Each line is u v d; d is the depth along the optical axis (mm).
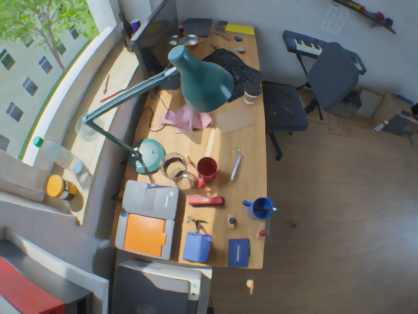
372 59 1213
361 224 1279
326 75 945
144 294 495
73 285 174
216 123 836
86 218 497
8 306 58
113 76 735
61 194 440
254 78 972
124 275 521
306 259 1193
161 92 921
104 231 652
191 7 1190
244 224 656
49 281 150
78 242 473
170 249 567
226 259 600
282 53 1511
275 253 1231
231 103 891
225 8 1176
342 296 1000
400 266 1005
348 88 780
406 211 1273
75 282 184
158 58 700
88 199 513
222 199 655
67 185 467
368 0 718
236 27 1203
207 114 807
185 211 676
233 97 906
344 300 978
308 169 1523
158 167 735
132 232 585
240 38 1133
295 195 1426
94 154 571
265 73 1798
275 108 1219
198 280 542
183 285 518
